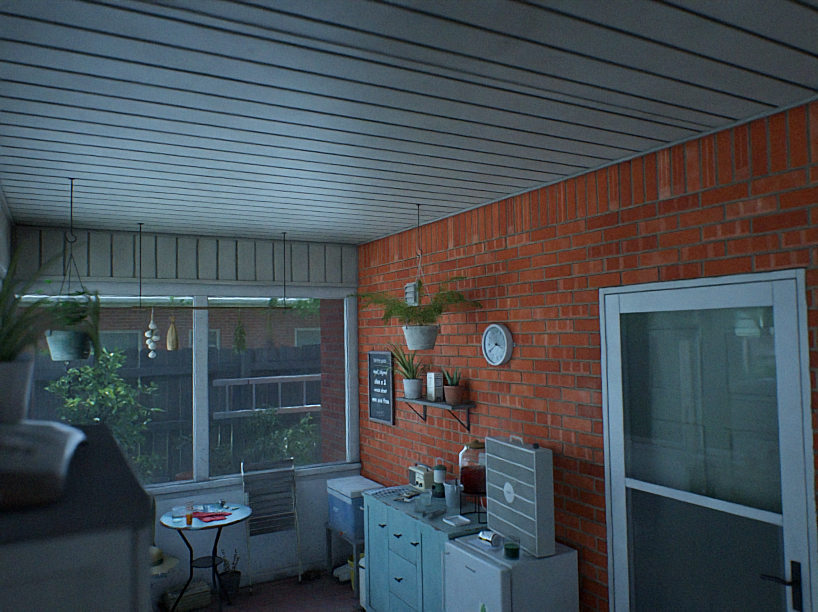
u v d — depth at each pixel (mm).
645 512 2793
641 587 2810
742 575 2397
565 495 3221
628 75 1947
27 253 4268
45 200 3533
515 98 2121
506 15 1564
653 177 2757
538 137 2551
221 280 4879
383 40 1685
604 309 3002
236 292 4961
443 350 4244
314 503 5186
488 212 3810
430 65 1840
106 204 3660
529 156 2825
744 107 2249
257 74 1888
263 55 1761
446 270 4218
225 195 3486
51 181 3108
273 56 1768
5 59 1756
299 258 5199
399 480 4780
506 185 3387
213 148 2617
